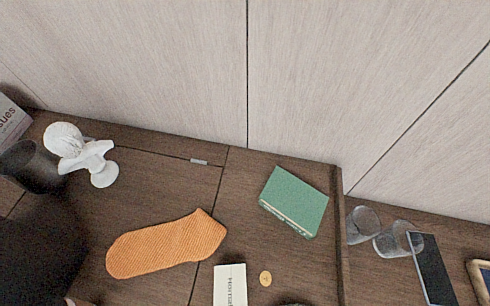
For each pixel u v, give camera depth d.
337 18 0.266
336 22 0.270
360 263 0.520
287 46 0.309
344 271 0.366
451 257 0.523
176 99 0.457
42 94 0.564
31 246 0.308
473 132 0.352
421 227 0.561
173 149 0.539
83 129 0.579
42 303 0.283
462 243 0.539
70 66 0.452
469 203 0.511
